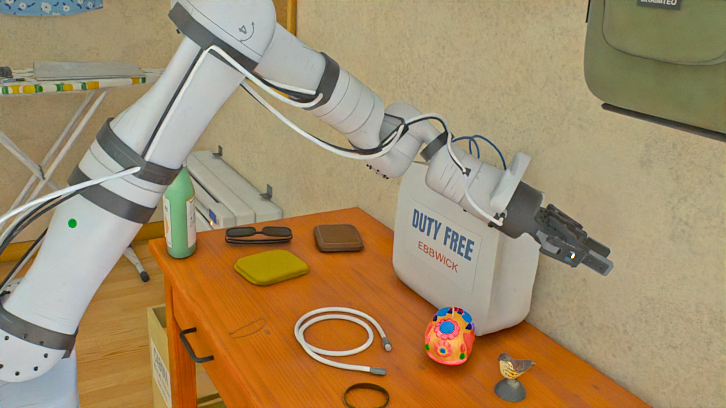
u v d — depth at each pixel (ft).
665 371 3.038
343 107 2.619
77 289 2.281
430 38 4.244
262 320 3.559
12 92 7.405
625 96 2.410
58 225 2.224
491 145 3.877
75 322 2.336
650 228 3.010
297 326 3.485
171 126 2.192
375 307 3.765
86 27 8.857
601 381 3.215
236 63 2.131
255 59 2.249
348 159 5.409
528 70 3.539
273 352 3.284
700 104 2.152
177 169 2.313
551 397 3.074
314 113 2.657
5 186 9.006
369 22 4.851
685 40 2.059
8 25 8.367
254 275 3.952
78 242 2.223
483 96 3.880
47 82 7.690
